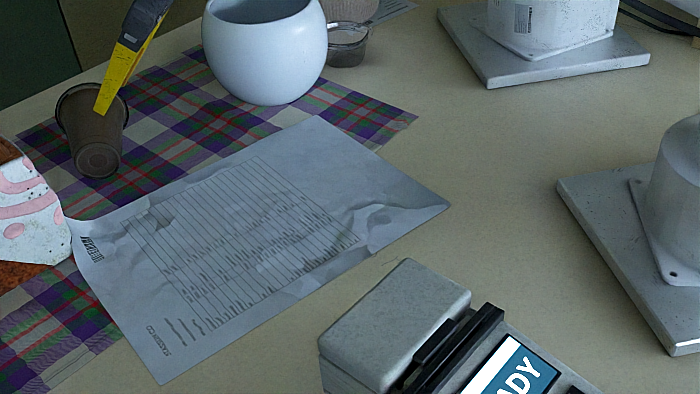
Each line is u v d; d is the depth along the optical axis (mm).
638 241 567
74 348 532
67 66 2079
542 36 806
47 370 518
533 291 552
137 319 550
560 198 637
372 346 395
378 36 907
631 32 876
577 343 510
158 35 2283
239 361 515
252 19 830
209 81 839
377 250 596
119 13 2143
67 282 588
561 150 693
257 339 530
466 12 913
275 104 780
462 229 612
